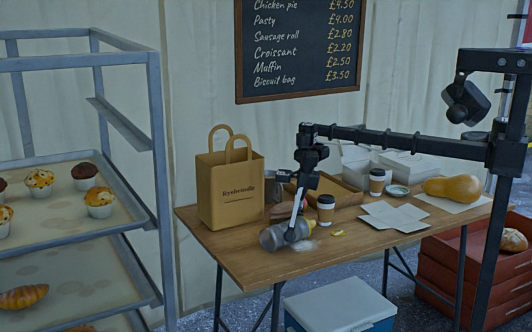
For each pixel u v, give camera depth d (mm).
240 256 1568
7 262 1445
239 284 1438
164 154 1121
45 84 1644
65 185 1423
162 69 1826
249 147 1687
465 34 2515
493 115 2811
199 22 1836
